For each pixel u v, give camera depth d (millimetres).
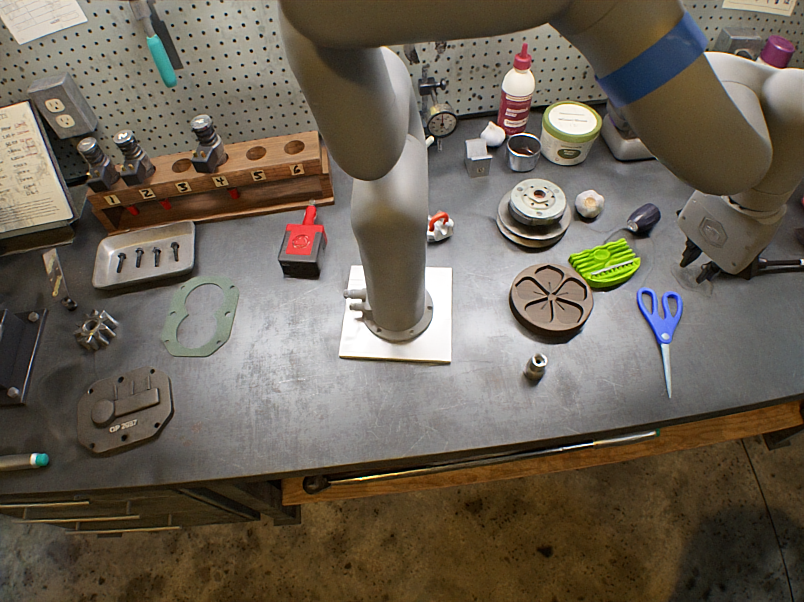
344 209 957
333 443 716
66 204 965
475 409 721
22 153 898
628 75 333
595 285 802
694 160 355
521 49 911
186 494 934
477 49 906
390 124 457
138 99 924
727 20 858
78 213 1032
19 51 794
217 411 761
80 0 739
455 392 738
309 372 780
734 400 680
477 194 942
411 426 717
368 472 1337
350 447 710
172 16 791
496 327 788
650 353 736
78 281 934
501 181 954
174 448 736
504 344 771
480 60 927
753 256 494
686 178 380
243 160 889
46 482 724
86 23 775
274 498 1284
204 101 948
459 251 875
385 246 577
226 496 1078
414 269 645
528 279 808
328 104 423
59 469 734
